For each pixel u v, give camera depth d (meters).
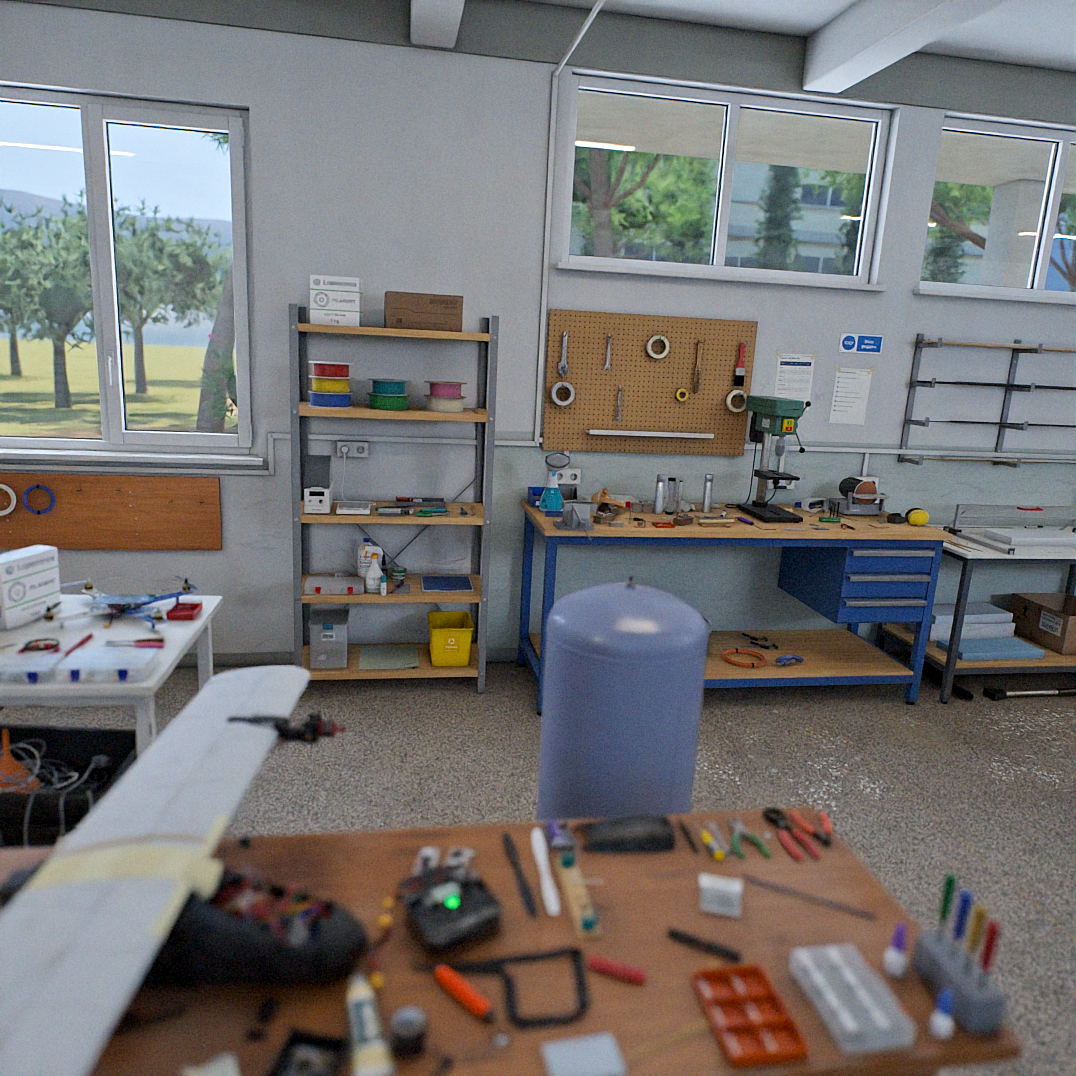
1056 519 4.899
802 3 3.622
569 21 3.802
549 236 4.004
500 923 1.372
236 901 1.235
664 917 1.442
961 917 1.269
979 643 4.421
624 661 2.132
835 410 4.491
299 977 1.223
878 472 4.624
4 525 3.861
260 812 2.961
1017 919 2.600
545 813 2.372
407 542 4.250
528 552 4.277
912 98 4.158
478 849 1.607
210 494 3.990
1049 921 2.599
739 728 3.832
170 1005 1.199
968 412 4.635
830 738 3.778
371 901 1.443
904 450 4.603
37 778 2.428
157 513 3.968
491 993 1.253
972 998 1.214
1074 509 4.553
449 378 4.094
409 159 3.831
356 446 4.050
